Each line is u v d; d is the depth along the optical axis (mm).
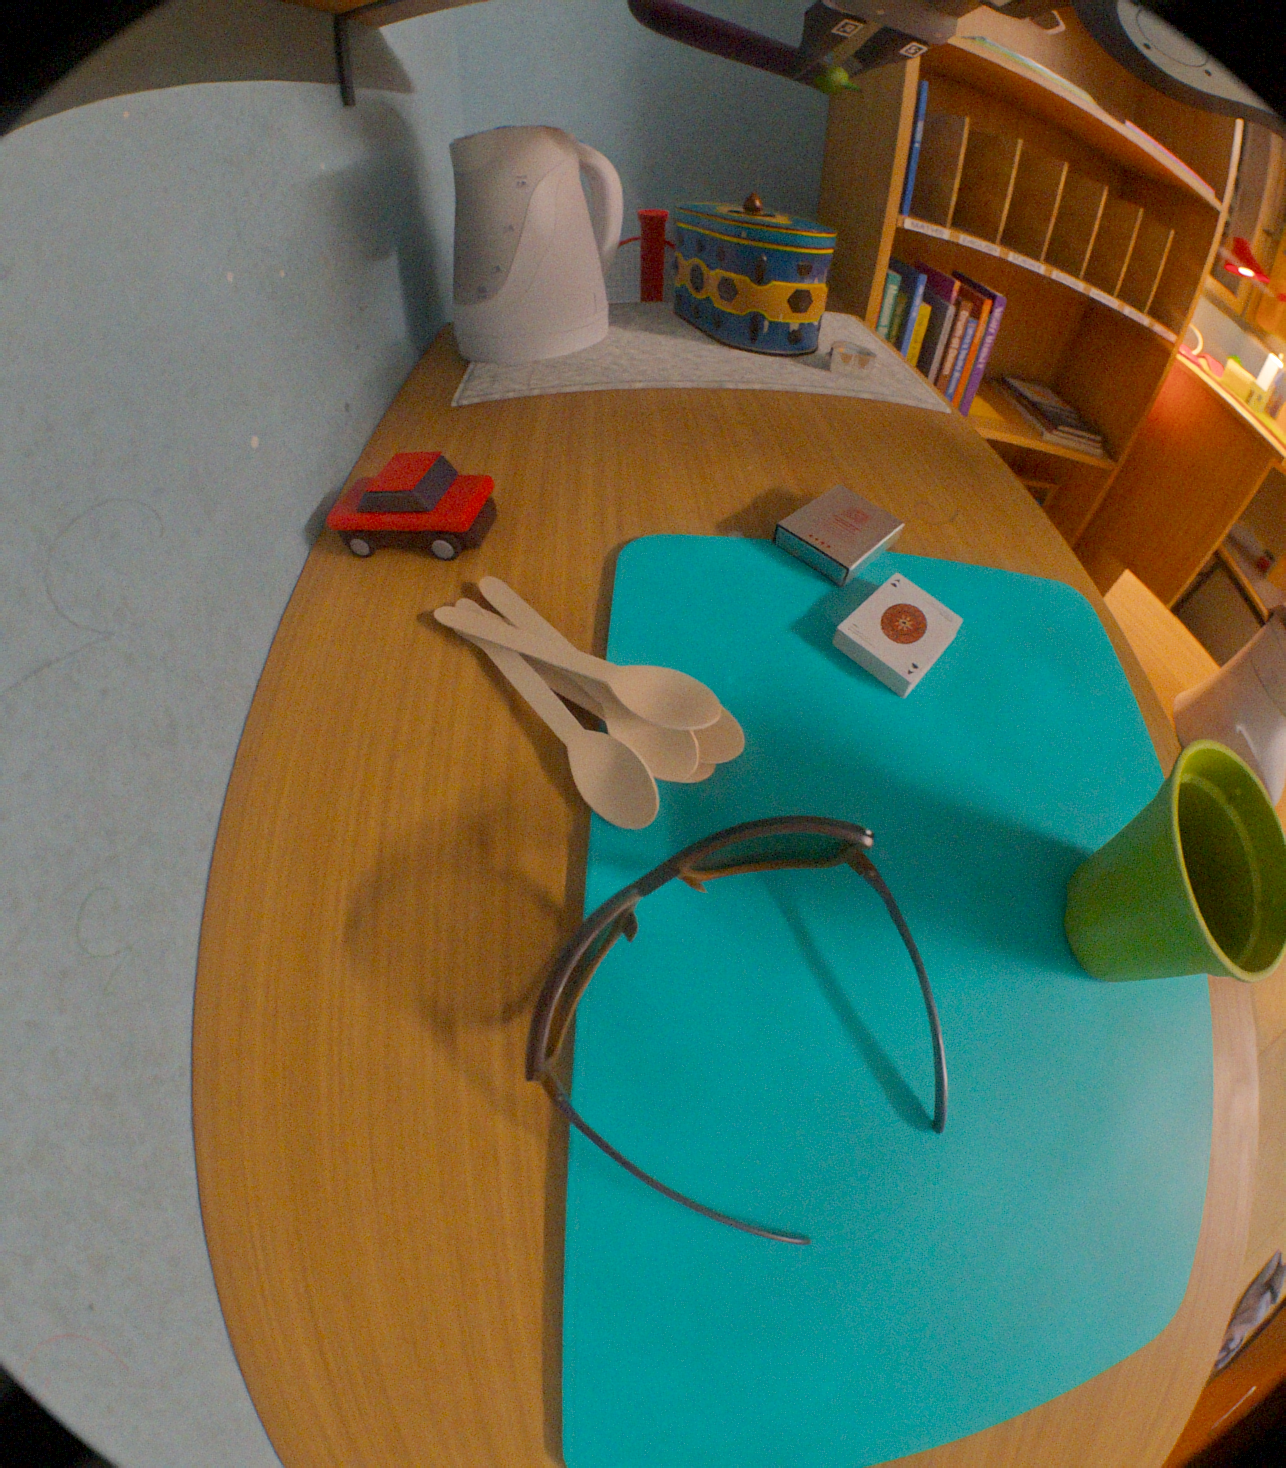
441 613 269
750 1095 168
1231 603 955
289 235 200
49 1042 90
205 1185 134
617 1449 86
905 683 239
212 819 217
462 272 368
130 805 161
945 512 331
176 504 180
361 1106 164
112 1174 92
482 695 253
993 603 282
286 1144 152
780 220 356
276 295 213
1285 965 631
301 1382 87
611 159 527
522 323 403
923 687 251
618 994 186
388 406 421
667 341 463
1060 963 183
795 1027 179
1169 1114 139
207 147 87
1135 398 635
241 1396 66
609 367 426
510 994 189
